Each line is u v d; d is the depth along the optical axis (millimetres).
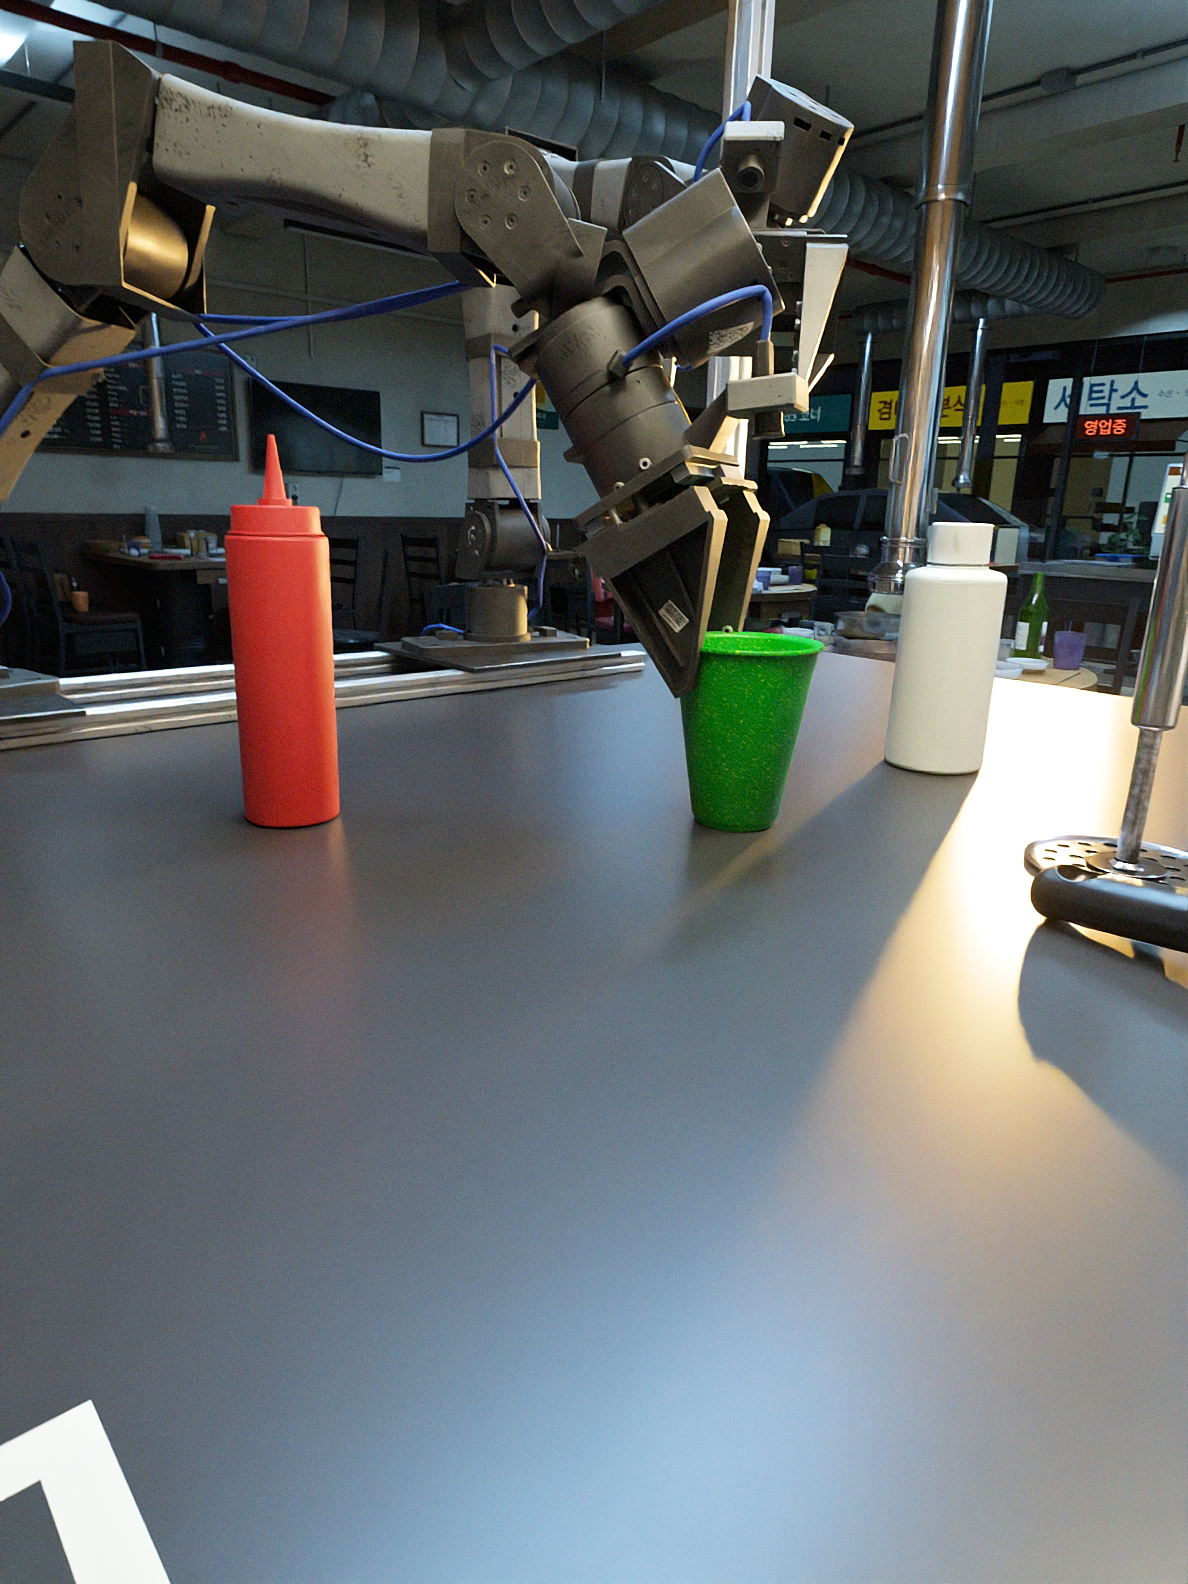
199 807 580
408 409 7243
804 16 3272
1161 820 600
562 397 531
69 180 549
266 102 4516
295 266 6472
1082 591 4164
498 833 547
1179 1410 204
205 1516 178
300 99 3891
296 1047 330
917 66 3990
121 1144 279
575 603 7577
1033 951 416
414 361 7189
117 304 619
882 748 764
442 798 609
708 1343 217
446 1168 272
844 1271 239
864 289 8049
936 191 2066
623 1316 224
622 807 600
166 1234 245
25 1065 316
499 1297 228
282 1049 329
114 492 6054
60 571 5956
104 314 627
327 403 6747
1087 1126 298
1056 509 7909
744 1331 221
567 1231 250
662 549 498
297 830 544
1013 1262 243
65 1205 255
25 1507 178
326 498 6976
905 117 4511
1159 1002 375
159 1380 205
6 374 596
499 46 2926
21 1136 281
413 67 3040
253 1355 211
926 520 2269
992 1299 231
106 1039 332
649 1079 317
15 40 3586
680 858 516
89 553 5869
